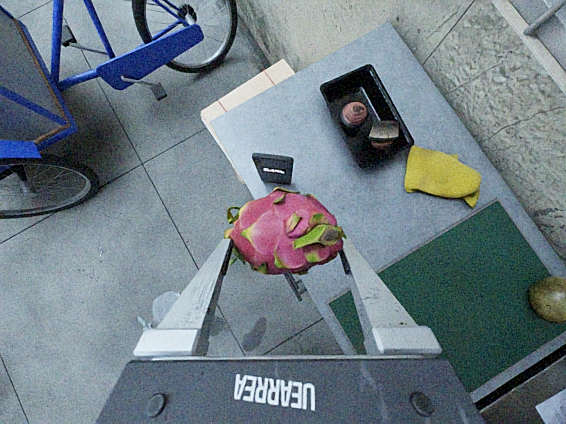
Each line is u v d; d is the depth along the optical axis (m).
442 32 0.450
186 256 1.319
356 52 0.518
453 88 0.489
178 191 1.361
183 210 1.348
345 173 0.488
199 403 0.068
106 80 1.106
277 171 0.392
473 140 0.491
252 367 0.076
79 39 1.481
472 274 0.458
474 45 0.414
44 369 1.264
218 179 1.365
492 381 0.439
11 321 1.295
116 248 1.330
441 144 0.492
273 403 0.067
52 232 1.347
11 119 0.830
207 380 0.073
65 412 1.239
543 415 0.431
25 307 1.302
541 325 0.445
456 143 0.491
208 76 1.438
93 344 1.274
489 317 0.449
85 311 1.294
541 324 0.446
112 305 1.296
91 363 1.264
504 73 0.396
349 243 0.152
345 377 0.073
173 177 1.371
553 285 0.407
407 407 0.066
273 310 1.278
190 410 0.067
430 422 0.063
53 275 1.319
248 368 0.075
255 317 1.275
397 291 0.457
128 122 1.413
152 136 1.401
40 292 1.310
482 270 0.458
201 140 1.393
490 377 0.437
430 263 0.462
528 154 0.428
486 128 0.472
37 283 1.316
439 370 0.074
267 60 1.442
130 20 1.490
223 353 1.257
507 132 0.440
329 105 0.461
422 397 0.067
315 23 0.803
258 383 0.072
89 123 1.417
